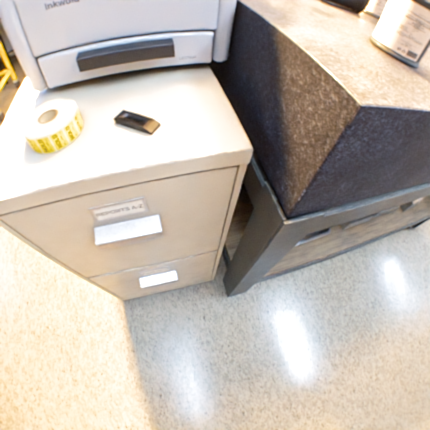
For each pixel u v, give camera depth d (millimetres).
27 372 653
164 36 308
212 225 470
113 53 284
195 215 413
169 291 907
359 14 409
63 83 313
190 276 784
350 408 710
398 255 1084
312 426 675
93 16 246
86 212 309
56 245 360
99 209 310
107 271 534
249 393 738
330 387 758
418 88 211
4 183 234
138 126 285
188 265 664
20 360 670
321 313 913
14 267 854
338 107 186
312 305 928
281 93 269
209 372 768
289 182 304
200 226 458
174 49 310
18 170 246
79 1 219
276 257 496
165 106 323
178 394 715
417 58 240
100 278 566
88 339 770
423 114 190
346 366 802
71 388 663
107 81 351
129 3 248
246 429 666
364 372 788
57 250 375
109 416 636
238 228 830
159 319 848
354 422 678
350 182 287
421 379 759
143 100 328
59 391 647
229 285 805
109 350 763
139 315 845
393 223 914
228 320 873
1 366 635
